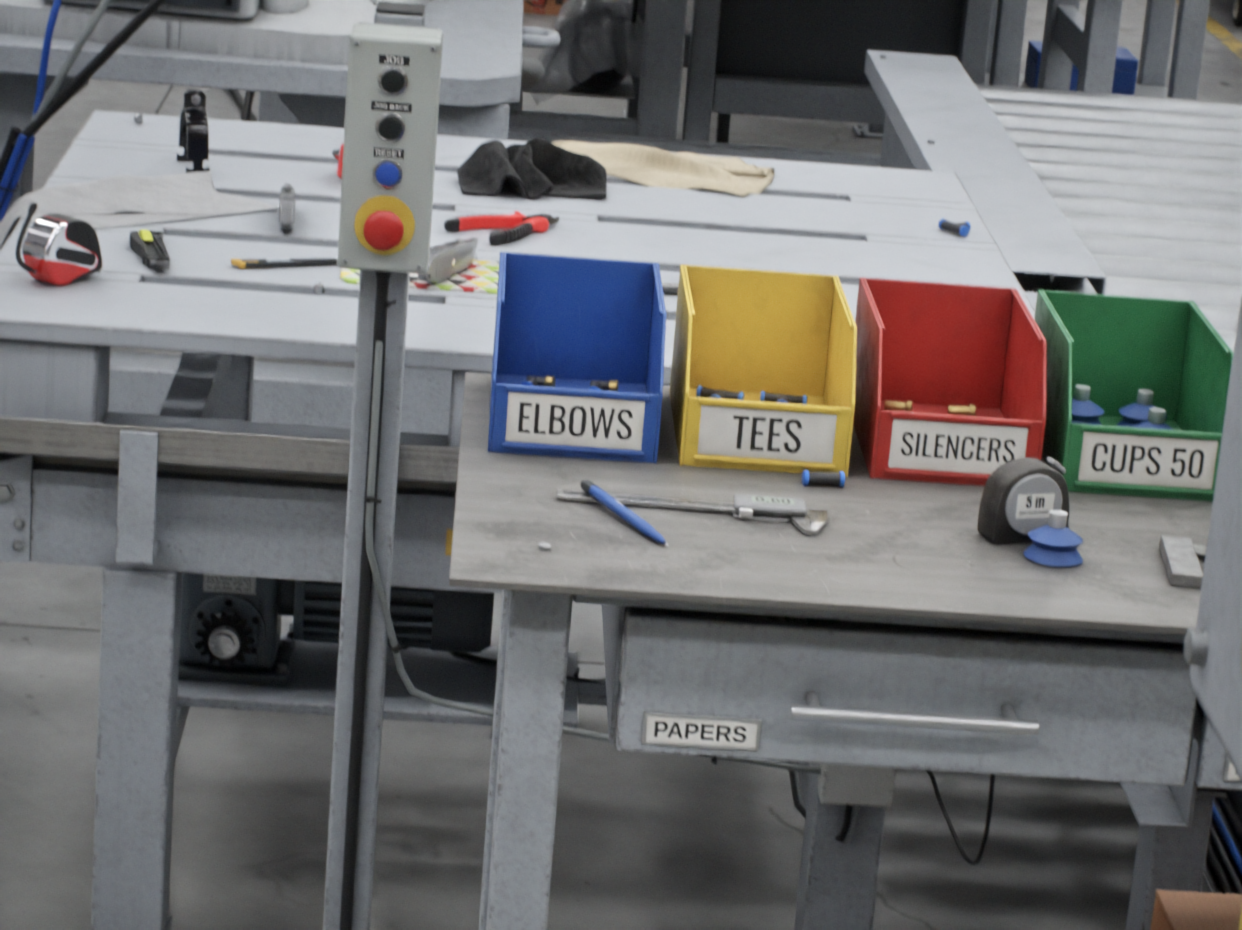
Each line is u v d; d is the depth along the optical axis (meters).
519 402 2.898
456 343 3.522
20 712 4.506
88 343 3.479
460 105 5.114
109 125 4.455
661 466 2.911
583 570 2.624
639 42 8.083
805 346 3.130
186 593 3.928
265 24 5.122
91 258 3.641
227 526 3.584
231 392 4.555
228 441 3.492
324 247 3.888
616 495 2.801
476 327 3.592
